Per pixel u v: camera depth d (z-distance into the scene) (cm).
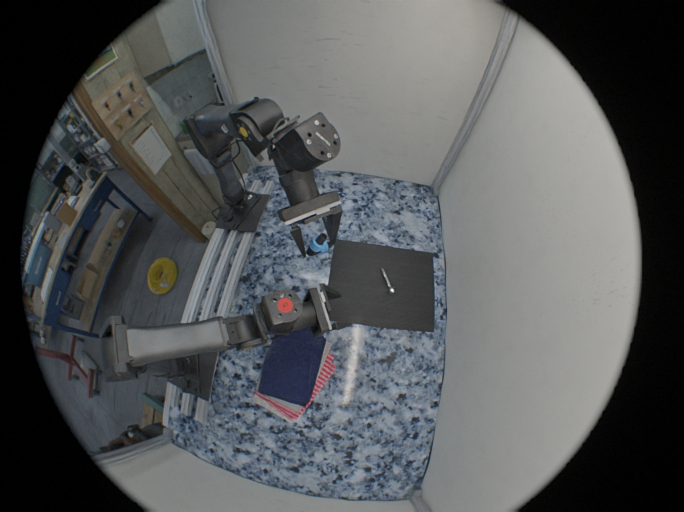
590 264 15.4
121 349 18.1
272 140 25.0
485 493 17.4
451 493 26.1
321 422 50.3
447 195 74.4
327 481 41.6
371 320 62.6
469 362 43.9
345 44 39.5
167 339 24.3
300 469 43.5
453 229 66.4
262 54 43.4
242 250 70.1
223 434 47.2
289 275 69.4
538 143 25.4
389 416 50.6
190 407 49.0
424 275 68.4
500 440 22.9
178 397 50.4
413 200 82.5
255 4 26.8
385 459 44.5
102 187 114.0
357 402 52.8
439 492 29.9
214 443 45.4
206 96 119.5
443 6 21.5
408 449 45.4
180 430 45.8
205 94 117.4
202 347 27.9
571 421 10.6
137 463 23.8
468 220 56.7
